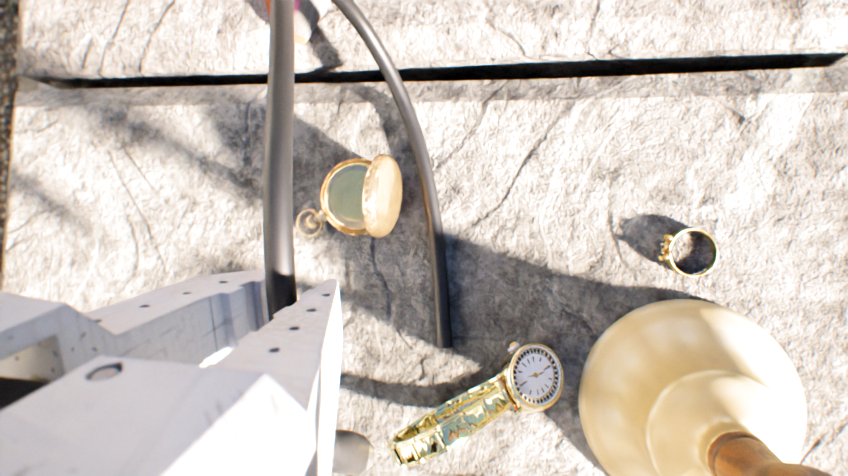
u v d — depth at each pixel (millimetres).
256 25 296
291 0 182
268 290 137
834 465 237
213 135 296
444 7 278
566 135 264
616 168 259
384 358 273
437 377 267
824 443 238
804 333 242
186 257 293
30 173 312
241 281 144
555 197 263
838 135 244
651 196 256
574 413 256
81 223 304
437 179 273
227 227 291
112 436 71
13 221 312
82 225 304
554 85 271
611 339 248
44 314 97
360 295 277
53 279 306
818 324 241
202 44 303
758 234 247
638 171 257
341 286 279
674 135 255
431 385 268
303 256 283
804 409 235
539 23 269
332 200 272
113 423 73
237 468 70
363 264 277
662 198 255
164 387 80
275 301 137
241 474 70
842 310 240
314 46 293
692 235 252
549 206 263
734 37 258
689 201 253
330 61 294
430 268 271
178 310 125
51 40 317
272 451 75
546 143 265
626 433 226
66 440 70
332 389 117
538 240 263
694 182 253
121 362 88
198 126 298
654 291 253
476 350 265
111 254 300
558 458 256
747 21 254
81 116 309
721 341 228
